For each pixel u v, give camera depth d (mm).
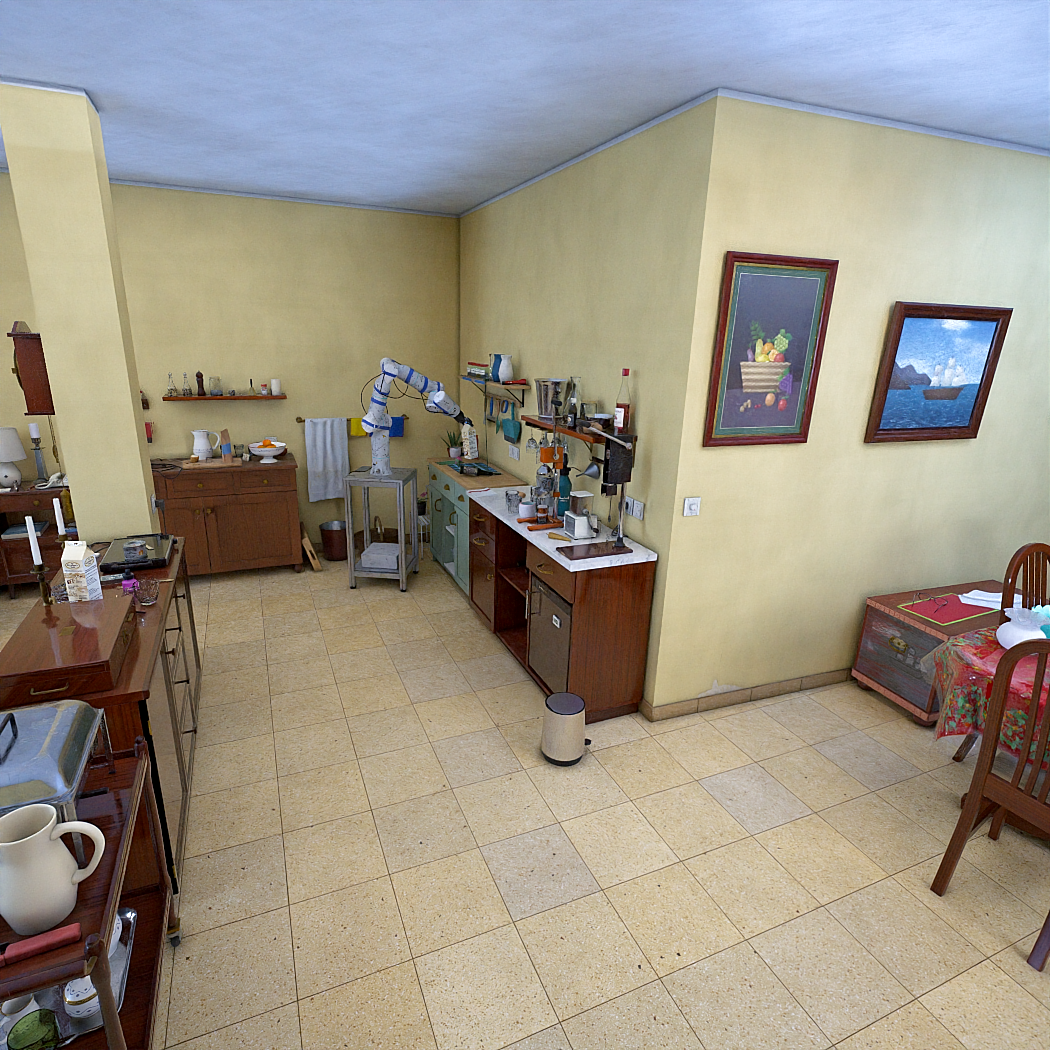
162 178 4018
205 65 2239
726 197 2442
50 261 2610
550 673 3128
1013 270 3071
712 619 3053
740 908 2099
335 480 5139
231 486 4442
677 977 1867
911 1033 1733
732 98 2336
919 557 3446
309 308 4748
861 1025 1750
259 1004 1760
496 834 2379
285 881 2152
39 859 1173
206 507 4417
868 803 2594
